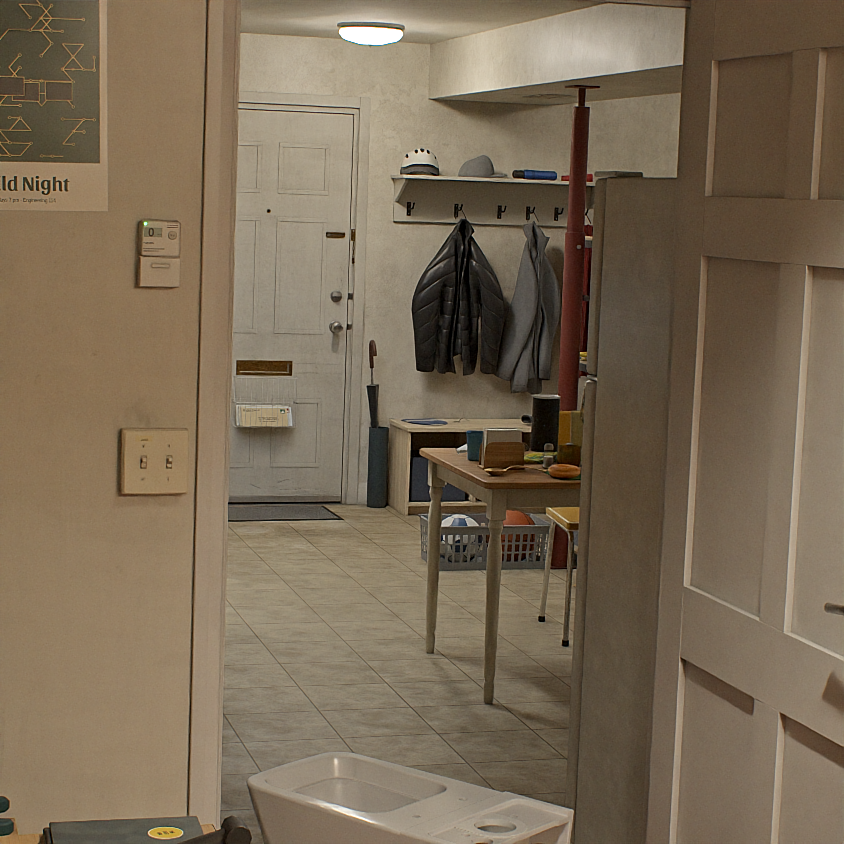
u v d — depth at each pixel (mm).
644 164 10287
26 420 3367
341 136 9813
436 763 5536
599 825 4461
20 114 3297
